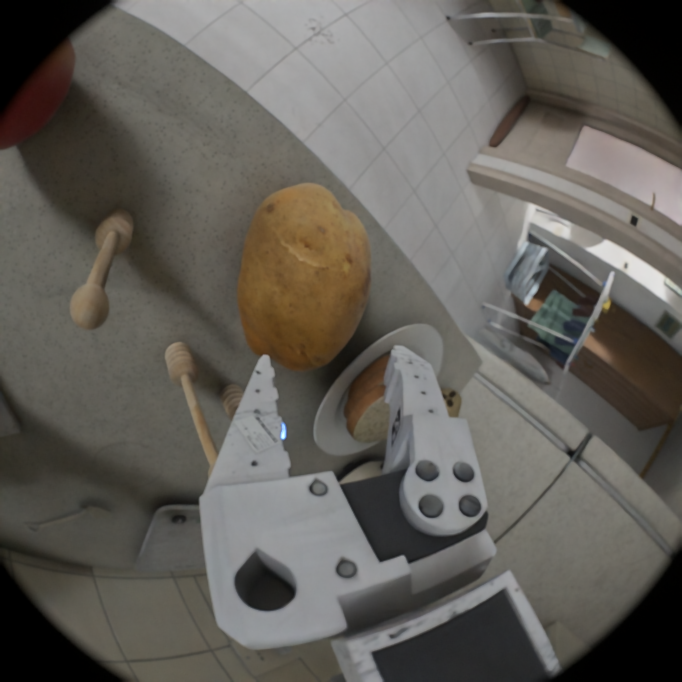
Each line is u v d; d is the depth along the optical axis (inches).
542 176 47.40
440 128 49.36
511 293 109.28
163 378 7.91
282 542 2.03
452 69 41.56
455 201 63.25
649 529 9.37
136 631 7.96
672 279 28.15
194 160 5.47
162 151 4.92
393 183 51.52
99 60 2.63
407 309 12.68
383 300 11.51
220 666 8.92
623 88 25.95
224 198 6.40
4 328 4.10
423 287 12.51
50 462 6.34
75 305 2.22
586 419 108.90
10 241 3.47
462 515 2.23
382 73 36.85
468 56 40.71
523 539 15.99
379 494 2.69
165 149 4.93
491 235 79.42
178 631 9.93
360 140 43.07
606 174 40.19
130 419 7.82
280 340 6.62
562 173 43.72
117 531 9.72
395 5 27.92
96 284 2.67
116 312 6.17
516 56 44.76
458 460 2.76
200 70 4.20
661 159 28.91
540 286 102.07
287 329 6.32
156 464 9.30
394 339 12.15
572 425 17.03
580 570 11.77
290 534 2.10
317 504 2.38
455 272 77.98
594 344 82.44
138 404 7.77
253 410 3.61
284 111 34.24
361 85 36.87
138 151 4.59
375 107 40.50
